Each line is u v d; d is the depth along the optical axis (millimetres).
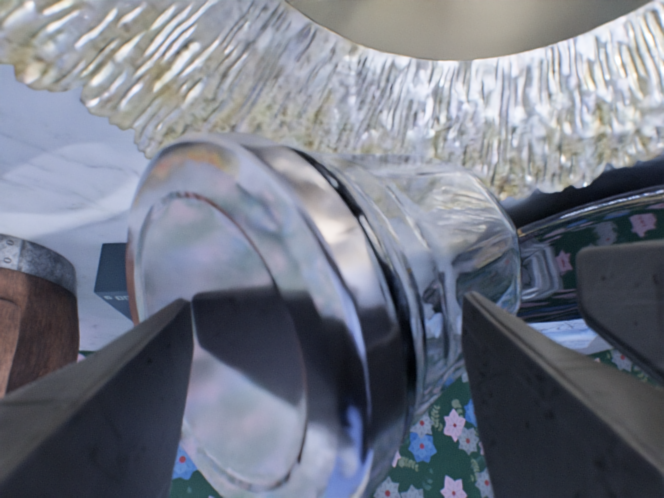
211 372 95
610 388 56
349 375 66
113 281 286
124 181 236
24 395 56
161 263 102
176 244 95
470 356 92
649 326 70
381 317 69
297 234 68
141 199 101
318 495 76
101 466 59
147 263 107
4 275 265
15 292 264
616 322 73
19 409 53
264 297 76
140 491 70
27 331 262
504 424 76
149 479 73
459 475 670
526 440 68
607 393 55
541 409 64
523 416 69
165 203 94
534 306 444
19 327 243
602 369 61
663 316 69
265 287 76
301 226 68
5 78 170
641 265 73
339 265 67
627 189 274
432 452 670
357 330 66
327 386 69
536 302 438
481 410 86
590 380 58
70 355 293
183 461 549
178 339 87
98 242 297
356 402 67
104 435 60
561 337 572
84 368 63
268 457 86
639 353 69
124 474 65
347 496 73
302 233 68
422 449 667
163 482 78
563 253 339
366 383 66
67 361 289
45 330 272
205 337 94
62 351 284
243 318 82
